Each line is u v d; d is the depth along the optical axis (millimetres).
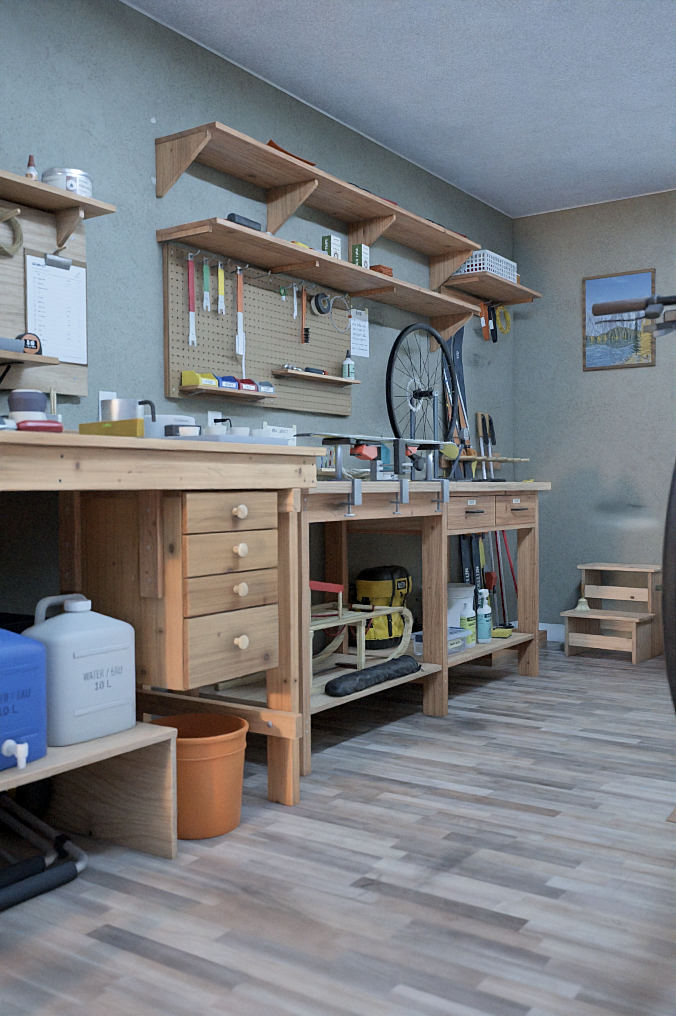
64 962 1781
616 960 1772
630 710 3744
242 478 2398
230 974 1732
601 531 5289
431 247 4549
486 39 3335
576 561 5374
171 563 2285
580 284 5324
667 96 3835
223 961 1780
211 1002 1638
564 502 5405
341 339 4038
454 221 4940
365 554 4253
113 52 3016
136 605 2354
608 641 4800
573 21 3211
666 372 5072
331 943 1847
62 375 2809
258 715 2652
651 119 4075
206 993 1667
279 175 3486
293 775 2646
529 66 3552
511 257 5530
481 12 3145
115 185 3026
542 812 2580
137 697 2918
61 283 2796
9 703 1952
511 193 5087
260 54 3436
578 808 2610
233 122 3496
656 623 4911
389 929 1904
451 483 3599
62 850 2244
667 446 5078
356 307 4026
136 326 3104
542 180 4875
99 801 2407
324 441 3094
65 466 1938
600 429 5279
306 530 2920
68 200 2685
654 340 5086
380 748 3226
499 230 5393
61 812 2490
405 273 4529
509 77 3646
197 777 2383
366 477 3462
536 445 5491
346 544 3931
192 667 2273
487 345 5273
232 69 3489
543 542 5481
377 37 3314
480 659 4705
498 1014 1594
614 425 5235
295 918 1956
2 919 1962
